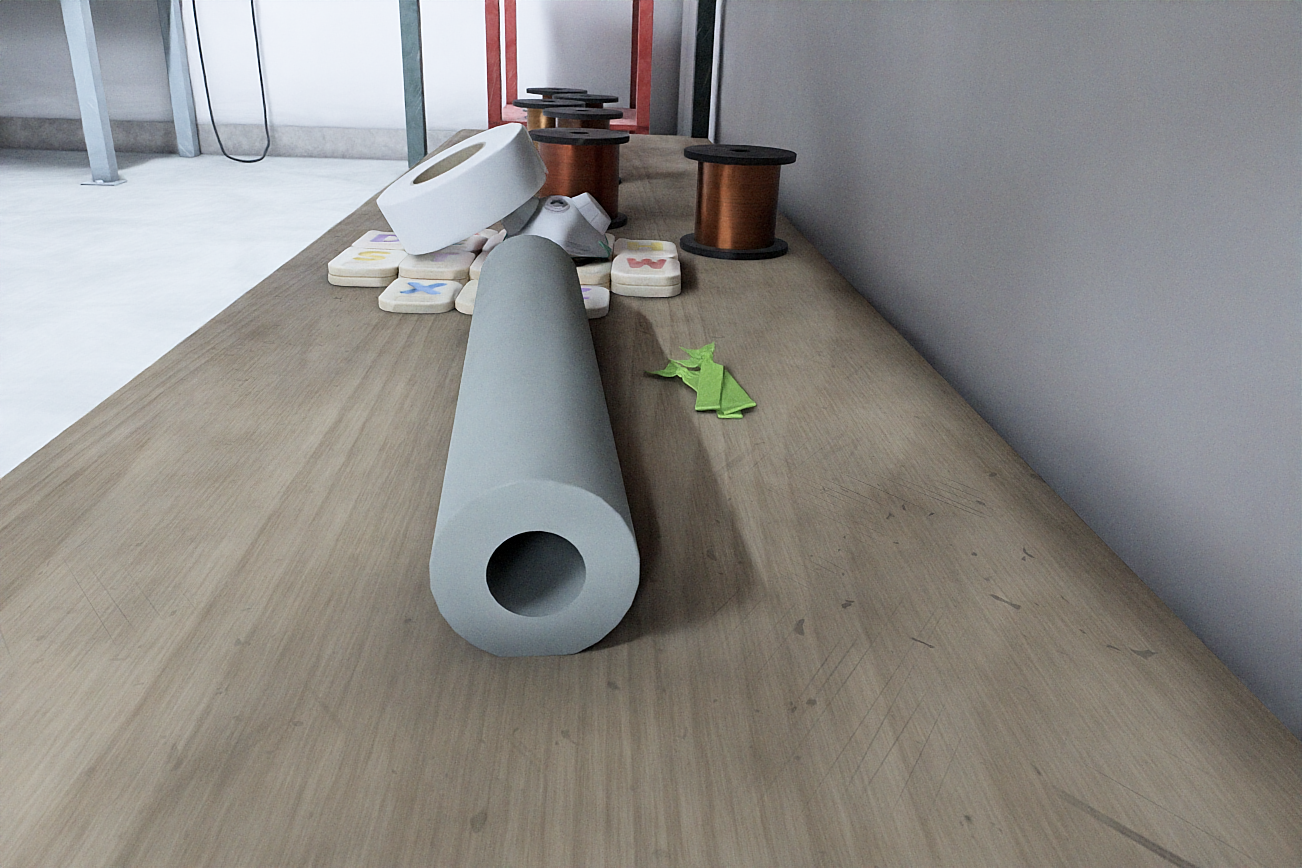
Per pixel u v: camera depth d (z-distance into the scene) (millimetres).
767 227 1073
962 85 742
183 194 2570
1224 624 427
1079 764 336
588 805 310
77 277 1746
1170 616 426
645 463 556
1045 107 605
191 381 652
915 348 842
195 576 428
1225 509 428
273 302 837
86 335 1440
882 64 951
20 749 325
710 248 1070
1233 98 426
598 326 806
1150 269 488
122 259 1883
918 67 845
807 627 408
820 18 1219
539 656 383
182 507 486
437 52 3219
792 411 640
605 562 370
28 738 330
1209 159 442
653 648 390
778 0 1504
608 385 674
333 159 3300
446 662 377
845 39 1095
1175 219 468
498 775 321
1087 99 553
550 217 908
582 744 337
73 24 2517
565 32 3213
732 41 2010
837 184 1121
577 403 441
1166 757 341
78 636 384
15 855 284
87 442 555
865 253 1001
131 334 1452
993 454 586
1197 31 453
